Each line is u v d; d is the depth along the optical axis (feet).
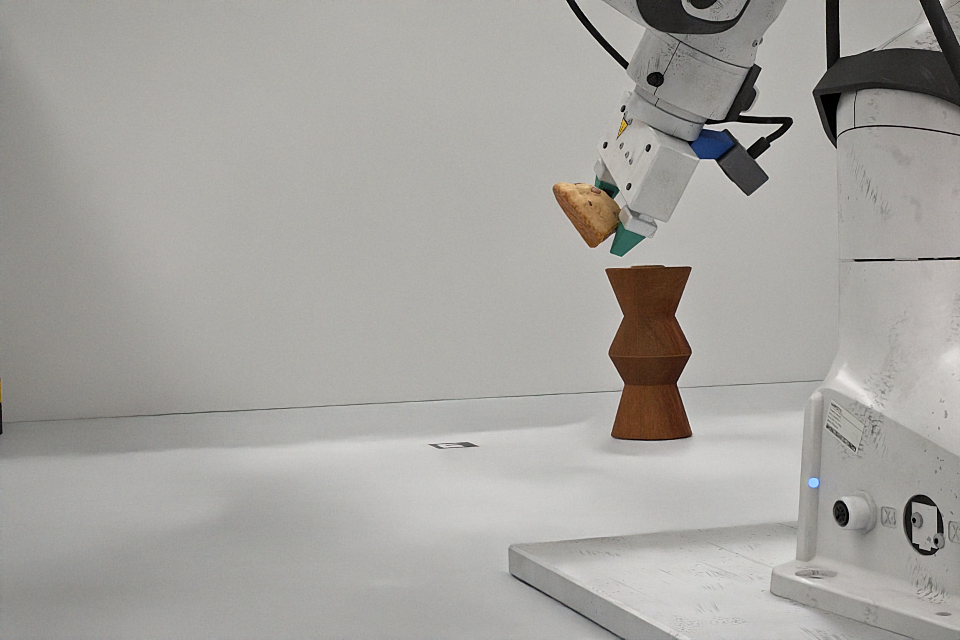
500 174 5.822
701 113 3.810
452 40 5.748
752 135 6.148
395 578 2.496
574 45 5.901
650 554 2.389
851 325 2.111
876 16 6.309
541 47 5.859
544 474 3.682
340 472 3.804
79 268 5.350
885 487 1.987
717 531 2.578
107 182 5.372
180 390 5.469
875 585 1.986
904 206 2.015
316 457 4.118
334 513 3.171
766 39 6.156
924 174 1.996
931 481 1.902
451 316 5.776
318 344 5.621
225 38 5.486
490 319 5.825
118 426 5.076
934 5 1.630
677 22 3.535
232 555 2.731
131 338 5.411
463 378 5.798
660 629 1.926
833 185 6.269
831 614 1.962
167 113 5.429
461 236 5.780
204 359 5.493
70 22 5.319
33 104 5.288
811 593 2.011
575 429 4.659
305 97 5.581
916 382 1.962
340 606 2.299
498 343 5.837
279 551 2.759
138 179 5.404
